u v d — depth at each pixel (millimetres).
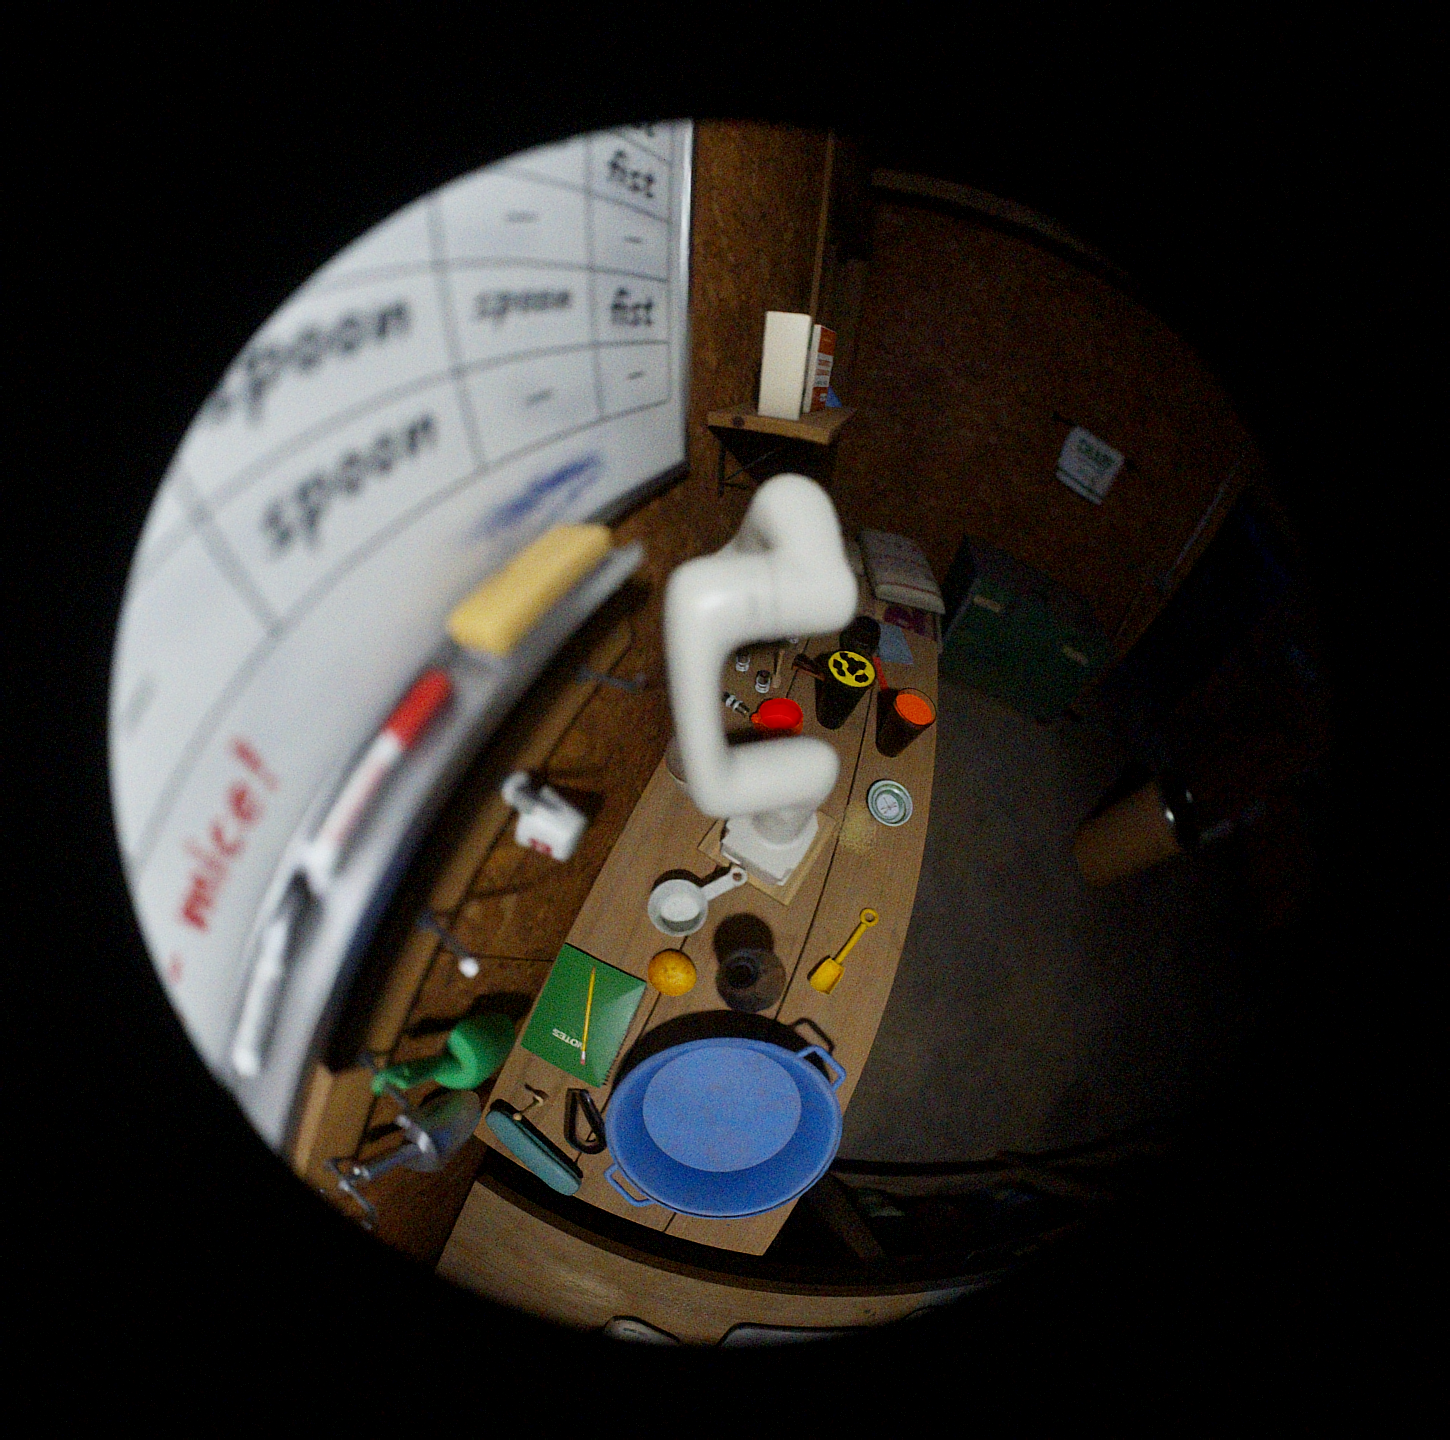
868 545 1707
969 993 1078
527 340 124
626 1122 327
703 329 271
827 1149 287
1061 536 1374
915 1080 895
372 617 134
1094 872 1225
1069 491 1161
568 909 533
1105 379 589
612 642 389
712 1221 250
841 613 311
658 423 292
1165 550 968
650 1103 386
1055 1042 863
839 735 781
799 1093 401
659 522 411
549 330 131
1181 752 1459
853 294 825
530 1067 398
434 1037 242
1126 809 1085
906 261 631
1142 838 946
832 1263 333
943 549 1853
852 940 541
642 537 391
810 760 399
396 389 81
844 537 2093
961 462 1396
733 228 173
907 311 861
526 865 386
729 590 284
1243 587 1516
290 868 101
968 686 1987
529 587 188
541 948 470
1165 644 2973
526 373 141
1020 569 1546
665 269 157
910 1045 984
